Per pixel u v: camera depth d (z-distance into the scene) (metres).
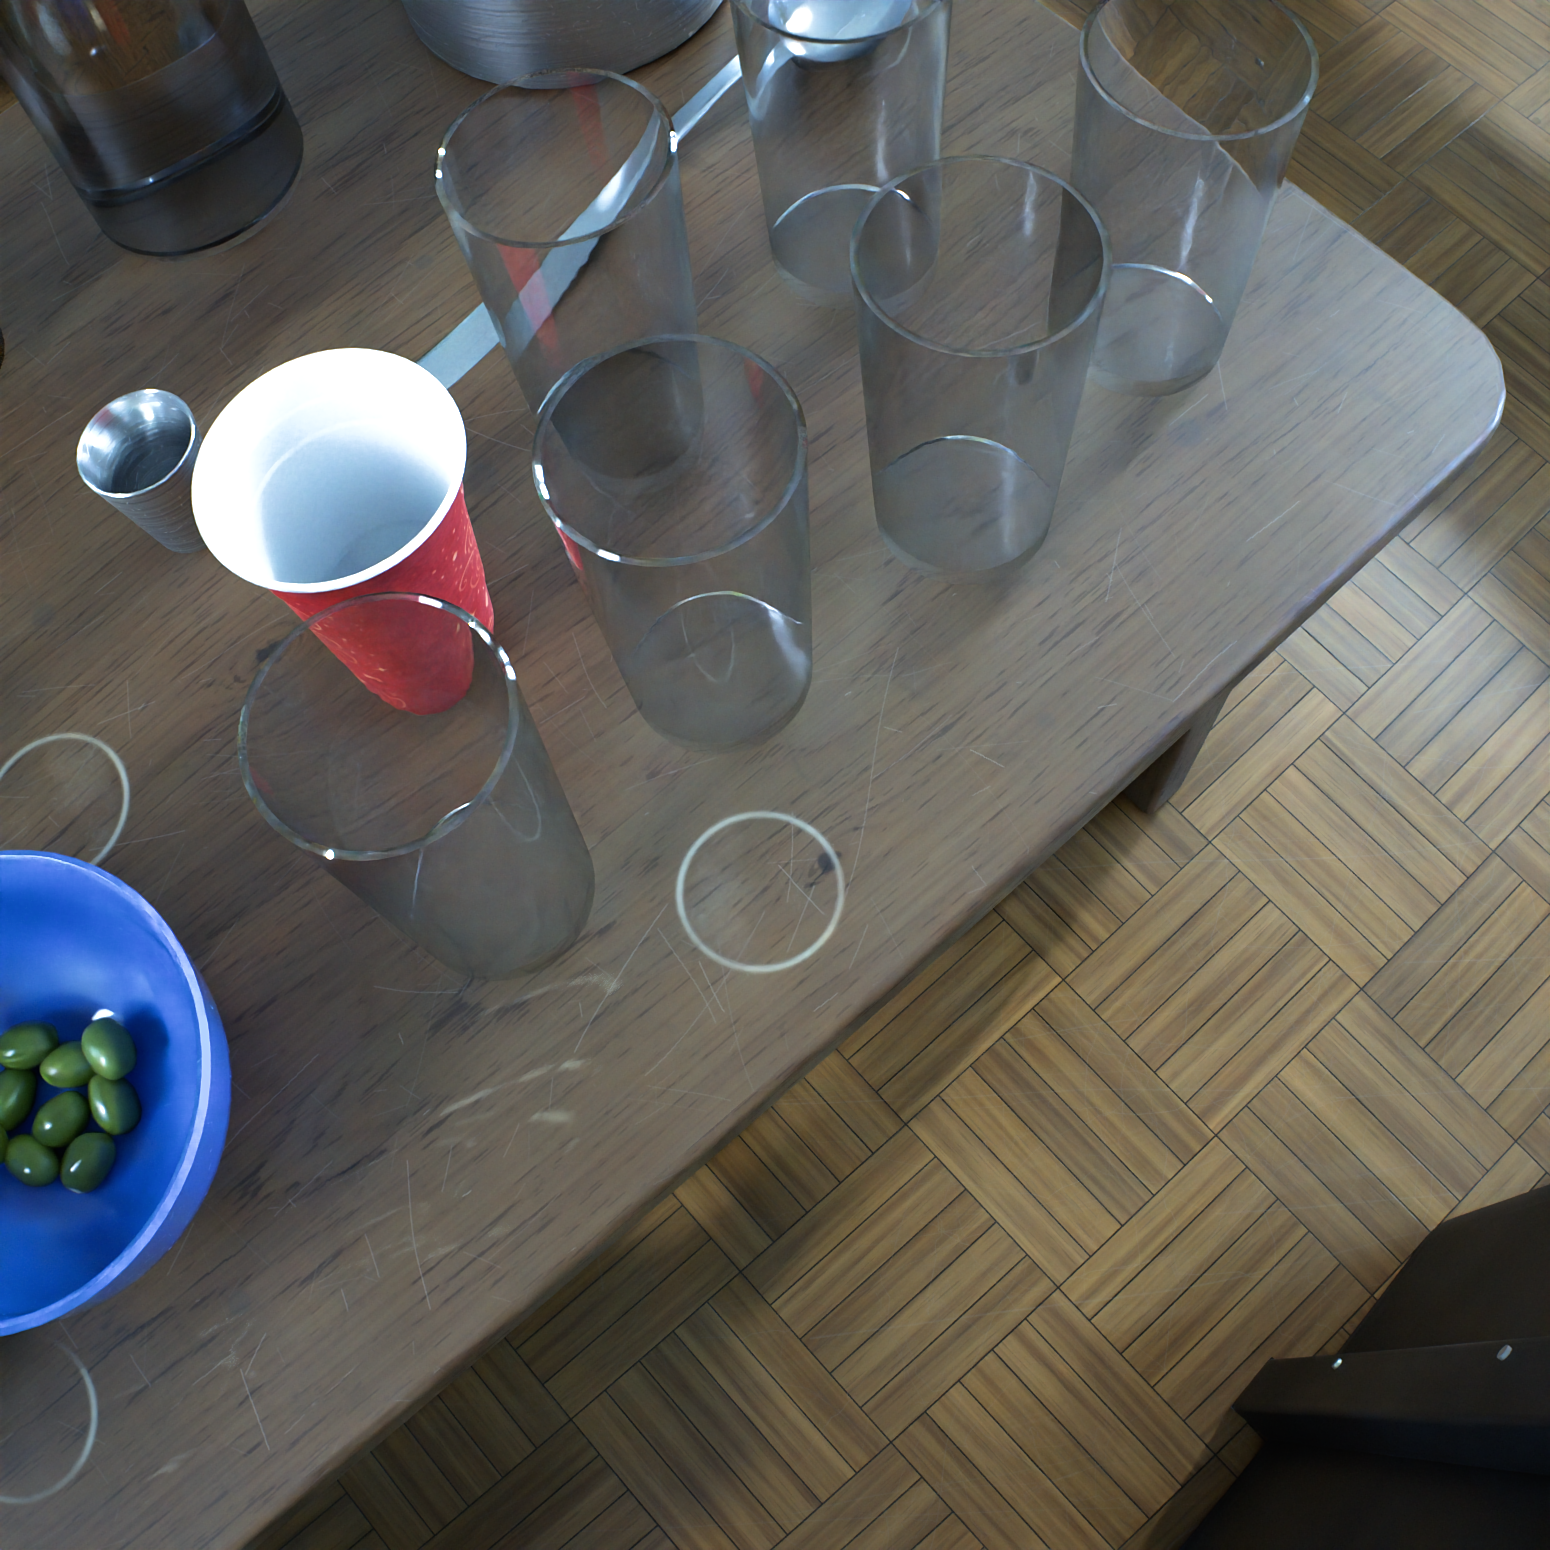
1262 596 0.518
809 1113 0.866
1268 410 0.544
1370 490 0.530
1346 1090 0.848
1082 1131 0.851
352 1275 0.459
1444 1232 0.780
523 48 0.598
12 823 0.521
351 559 0.518
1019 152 0.593
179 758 0.525
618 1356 0.825
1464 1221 0.761
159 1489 0.440
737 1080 0.473
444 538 0.444
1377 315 0.556
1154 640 0.515
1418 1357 0.552
